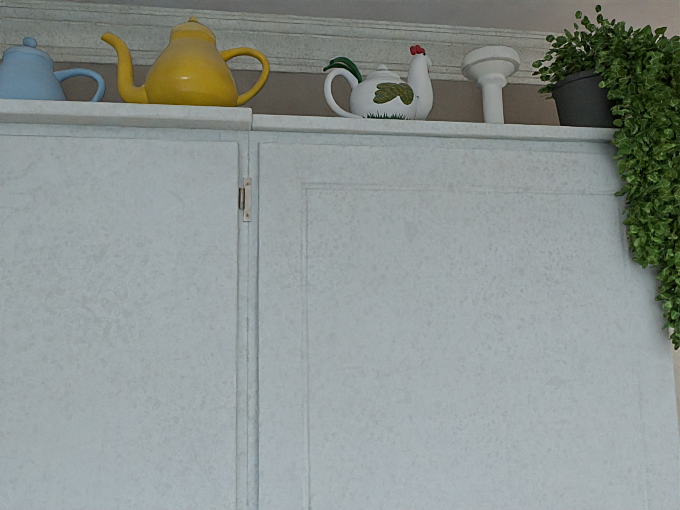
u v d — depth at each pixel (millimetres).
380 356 774
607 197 856
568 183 851
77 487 698
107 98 1097
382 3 1085
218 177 777
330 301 775
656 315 840
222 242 766
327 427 751
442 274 803
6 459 691
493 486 771
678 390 1161
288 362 756
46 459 698
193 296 750
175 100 796
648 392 821
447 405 777
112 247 744
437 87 1199
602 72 893
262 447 736
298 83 1156
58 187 746
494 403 787
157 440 719
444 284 801
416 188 819
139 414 720
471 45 1187
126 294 739
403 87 885
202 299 751
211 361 742
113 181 757
